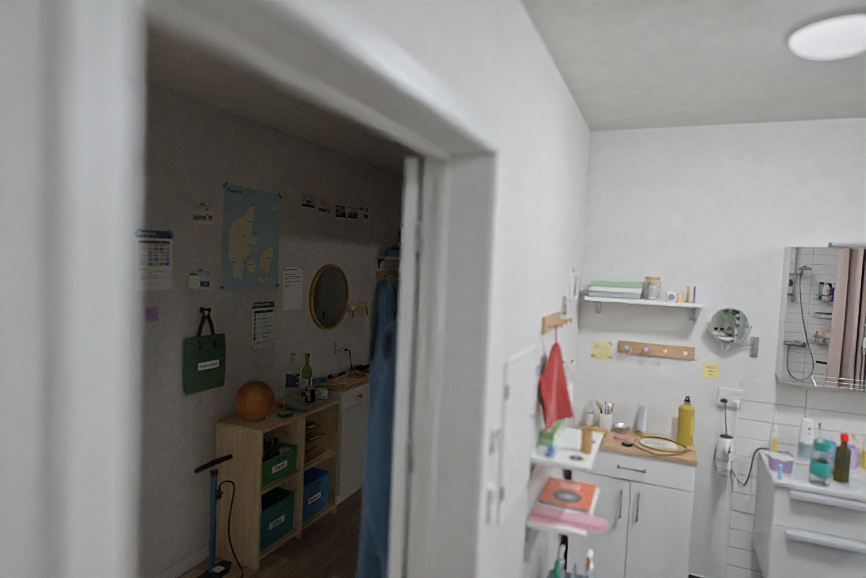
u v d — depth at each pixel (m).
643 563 2.832
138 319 2.668
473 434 1.543
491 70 1.437
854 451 2.641
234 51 0.789
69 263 0.440
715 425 2.982
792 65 2.065
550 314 2.370
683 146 3.002
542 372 2.244
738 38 1.850
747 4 1.615
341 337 4.372
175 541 2.960
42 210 0.430
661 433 3.090
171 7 0.675
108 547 0.487
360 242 4.552
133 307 2.639
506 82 1.570
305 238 3.858
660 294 3.070
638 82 2.328
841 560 2.387
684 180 3.005
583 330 3.241
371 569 1.844
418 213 1.611
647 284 3.095
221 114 3.075
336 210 4.161
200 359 2.973
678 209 3.021
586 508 2.277
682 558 2.759
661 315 3.072
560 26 1.819
